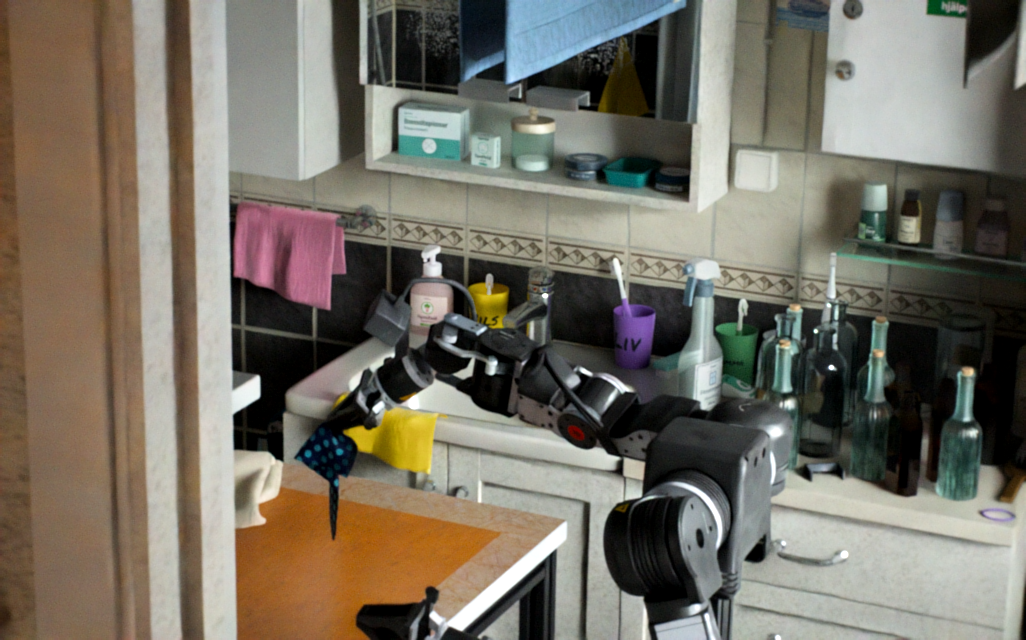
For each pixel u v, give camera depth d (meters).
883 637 3.529
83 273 1.344
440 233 4.154
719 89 3.788
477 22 2.276
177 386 1.399
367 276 4.240
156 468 1.390
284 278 4.216
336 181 4.211
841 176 3.821
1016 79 2.257
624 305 3.996
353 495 3.571
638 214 3.988
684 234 3.963
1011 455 3.616
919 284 3.818
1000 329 3.784
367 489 3.595
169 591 1.425
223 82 1.421
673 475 2.569
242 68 3.932
